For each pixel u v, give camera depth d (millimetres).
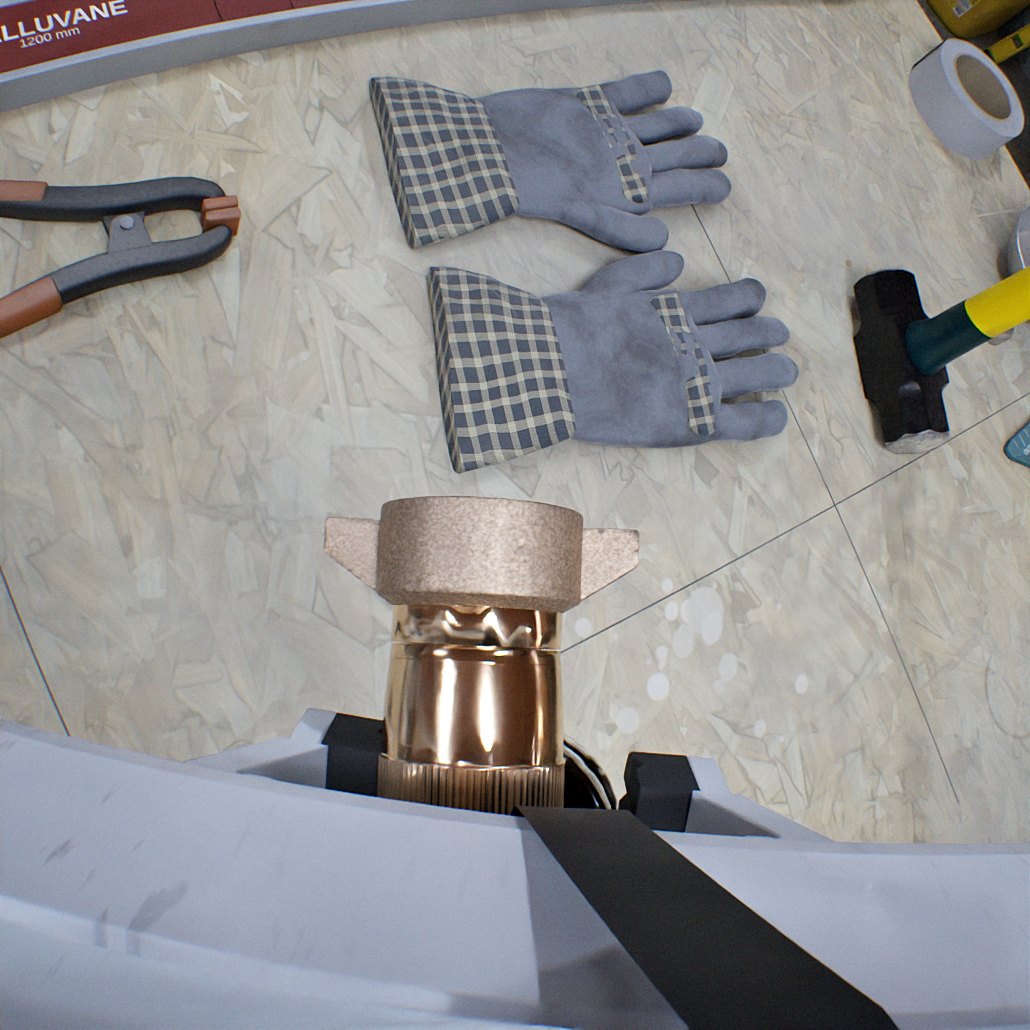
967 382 750
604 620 548
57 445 441
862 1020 53
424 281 558
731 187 691
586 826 103
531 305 564
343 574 490
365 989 72
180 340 484
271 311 512
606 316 579
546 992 74
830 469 655
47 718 404
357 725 149
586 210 596
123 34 483
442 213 555
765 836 128
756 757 567
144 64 502
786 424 649
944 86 802
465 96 591
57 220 463
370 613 491
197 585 455
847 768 594
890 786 605
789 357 667
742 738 566
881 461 680
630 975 78
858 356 695
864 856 106
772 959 64
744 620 590
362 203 555
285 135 544
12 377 438
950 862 105
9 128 467
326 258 535
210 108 527
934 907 94
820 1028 52
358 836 96
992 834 635
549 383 546
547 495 555
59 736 104
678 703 554
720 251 667
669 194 627
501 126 588
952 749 638
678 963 63
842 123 776
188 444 472
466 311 536
